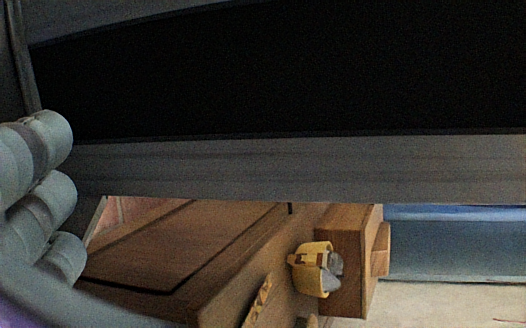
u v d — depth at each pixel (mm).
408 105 359
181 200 1161
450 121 352
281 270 787
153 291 651
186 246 828
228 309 585
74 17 440
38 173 72
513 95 325
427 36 333
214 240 852
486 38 317
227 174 445
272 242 744
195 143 445
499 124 338
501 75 323
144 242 863
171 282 672
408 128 367
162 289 648
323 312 1031
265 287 698
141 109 452
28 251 81
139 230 952
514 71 318
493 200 362
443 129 355
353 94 372
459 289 1328
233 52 395
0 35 455
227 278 597
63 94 483
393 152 379
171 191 478
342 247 972
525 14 299
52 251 110
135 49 428
